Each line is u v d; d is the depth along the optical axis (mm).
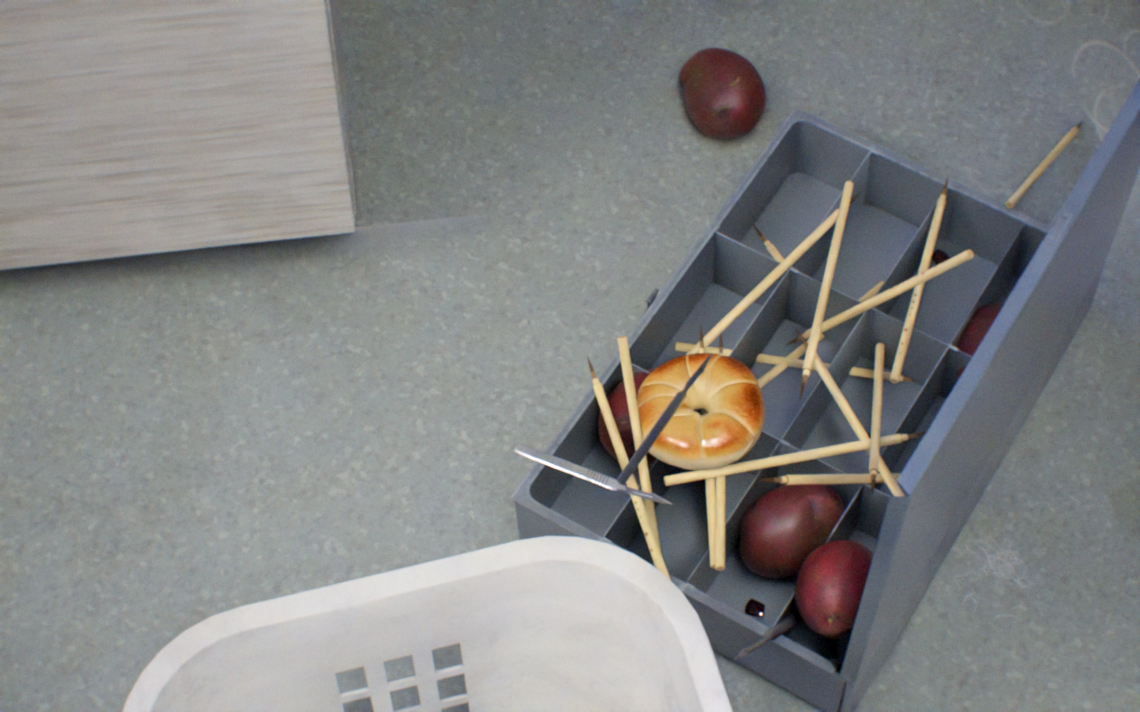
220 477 1639
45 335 1704
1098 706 1553
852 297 1731
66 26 1395
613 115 1837
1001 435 1558
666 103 1846
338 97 1525
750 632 1496
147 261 1745
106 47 1421
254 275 1740
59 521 1614
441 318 1721
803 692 1526
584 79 1858
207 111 1501
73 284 1731
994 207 1687
